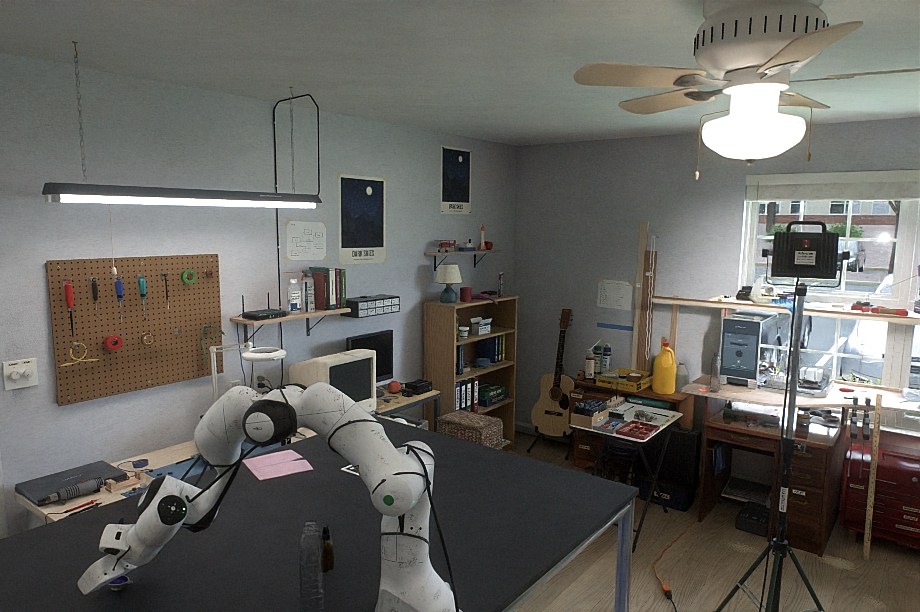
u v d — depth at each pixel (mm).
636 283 4710
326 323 3784
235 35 2138
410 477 1355
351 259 3895
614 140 4734
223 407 1456
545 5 1808
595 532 1974
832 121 3823
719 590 3171
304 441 2618
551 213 5120
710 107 3395
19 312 2516
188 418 3133
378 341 3929
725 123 1700
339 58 2432
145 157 2851
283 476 2262
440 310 4352
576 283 5050
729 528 3814
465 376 4474
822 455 3433
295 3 1812
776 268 2400
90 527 1879
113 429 2849
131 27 2059
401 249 4246
